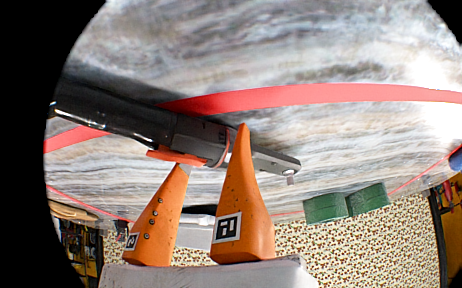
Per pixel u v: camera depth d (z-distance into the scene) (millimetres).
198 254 816
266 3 81
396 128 214
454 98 160
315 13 88
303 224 877
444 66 118
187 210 454
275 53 112
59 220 1604
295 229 868
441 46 99
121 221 539
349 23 93
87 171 209
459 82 134
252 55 112
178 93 130
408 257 777
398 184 537
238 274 55
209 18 85
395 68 126
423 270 733
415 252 783
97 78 96
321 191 435
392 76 134
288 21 92
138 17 72
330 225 871
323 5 83
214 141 146
